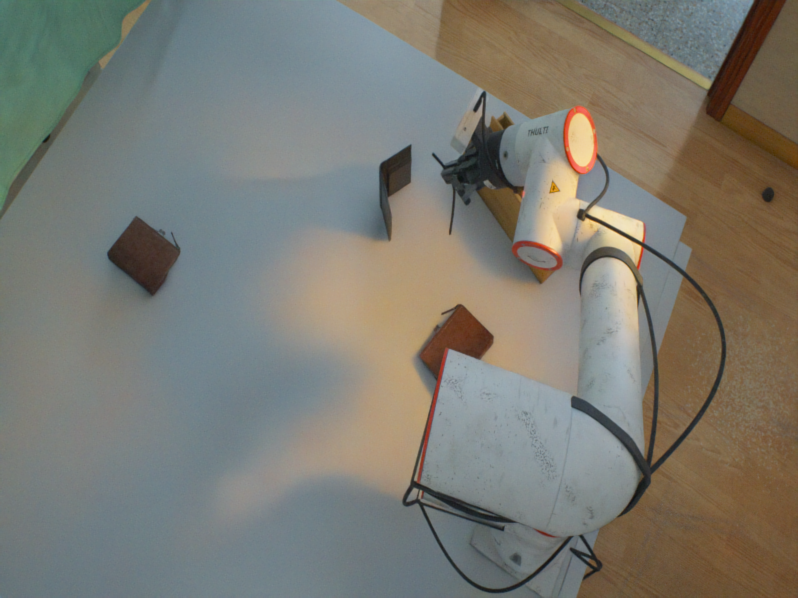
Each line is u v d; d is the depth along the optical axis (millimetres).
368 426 1356
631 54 2793
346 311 1429
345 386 1380
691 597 2150
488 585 1268
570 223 1031
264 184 1518
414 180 1527
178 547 1279
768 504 2242
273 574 1267
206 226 1484
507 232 1479
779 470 2277
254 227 1485
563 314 1435
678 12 2867
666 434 2310
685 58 2793
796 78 2398
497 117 1581
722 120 2685
